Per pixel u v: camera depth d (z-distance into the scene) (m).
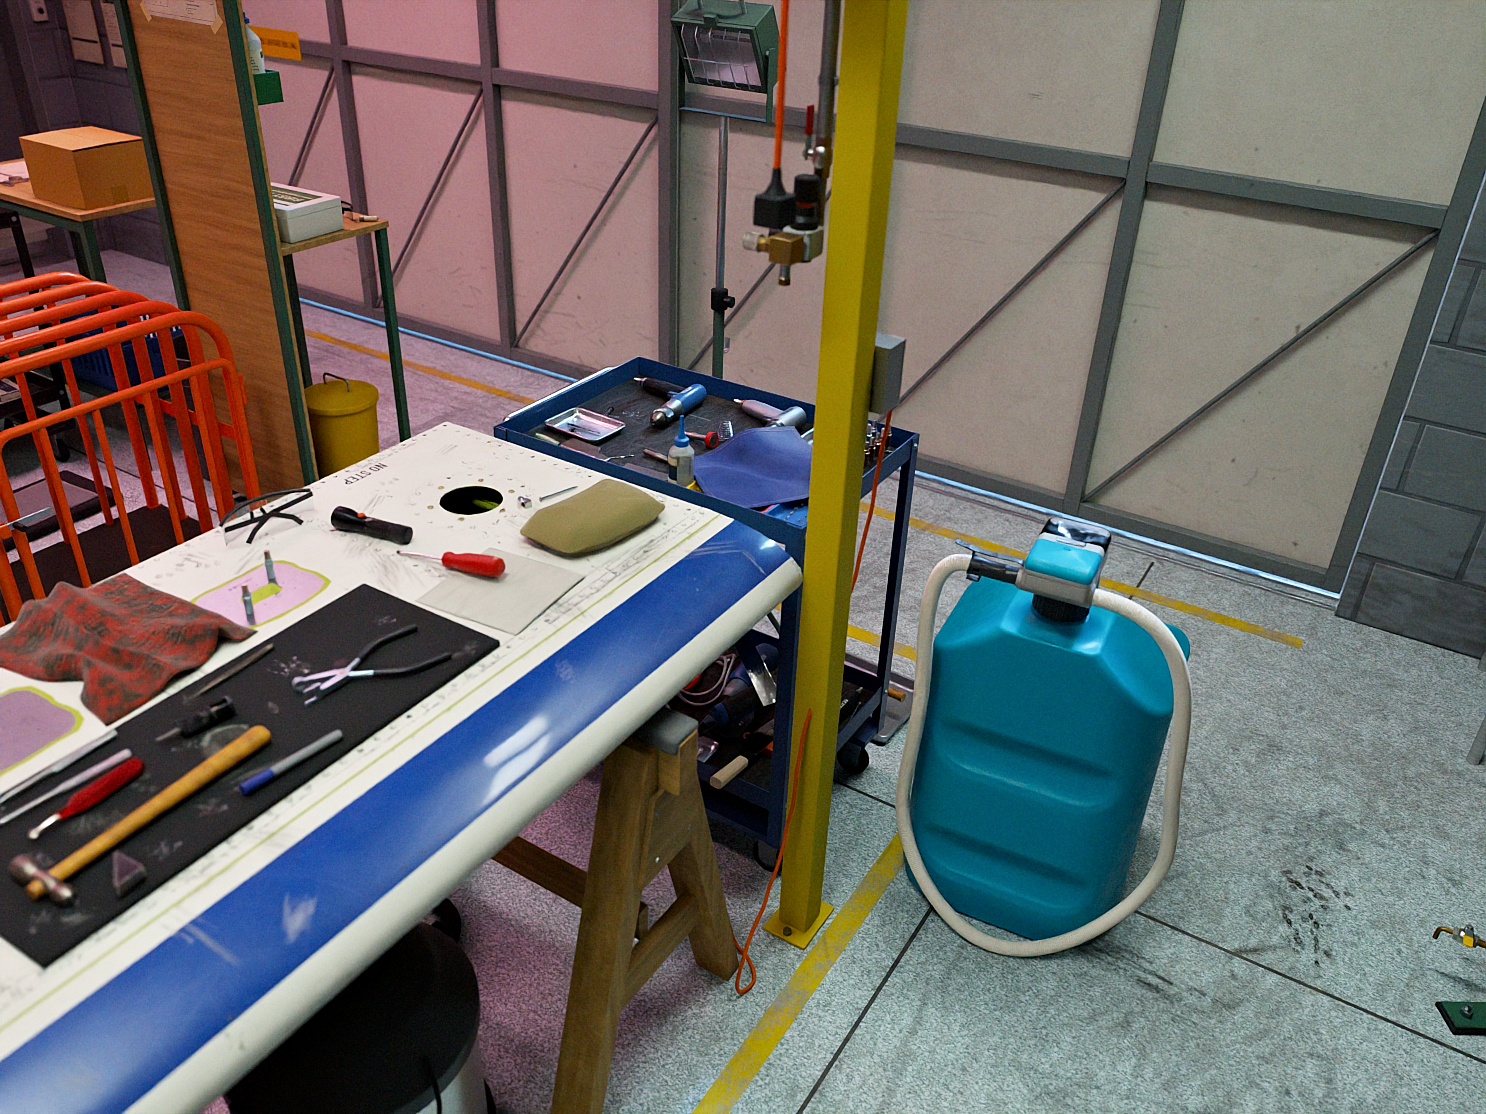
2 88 5.175
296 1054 1.441
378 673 1.429
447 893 1.251
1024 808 2.064
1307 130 2.879
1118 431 3.461
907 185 3.495
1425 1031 2.057
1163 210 3.137
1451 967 2.182
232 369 2.944
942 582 1.912
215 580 1.632
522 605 1.599
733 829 2.427
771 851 2.288
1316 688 2.933
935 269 3.559
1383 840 2.470
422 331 4.755
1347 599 3.191
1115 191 3.157
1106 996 2.098
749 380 4.106
